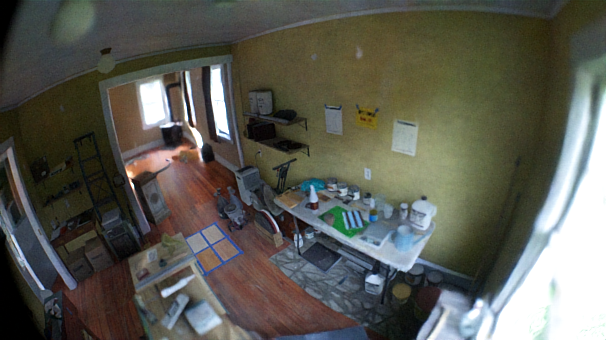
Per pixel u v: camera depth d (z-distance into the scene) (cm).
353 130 221.0
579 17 49.4
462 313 106.6
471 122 154.8
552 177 73.8
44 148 82.9
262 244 259.4
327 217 193.3
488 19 124.4
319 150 257.9
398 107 186.4
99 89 155.9
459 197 176.5
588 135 56.3
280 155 309.2
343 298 193.8
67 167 114.1
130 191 214.8
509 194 142.8
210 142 492.6
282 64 253.9
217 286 188.7
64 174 117.0
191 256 133.6
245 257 235.5
